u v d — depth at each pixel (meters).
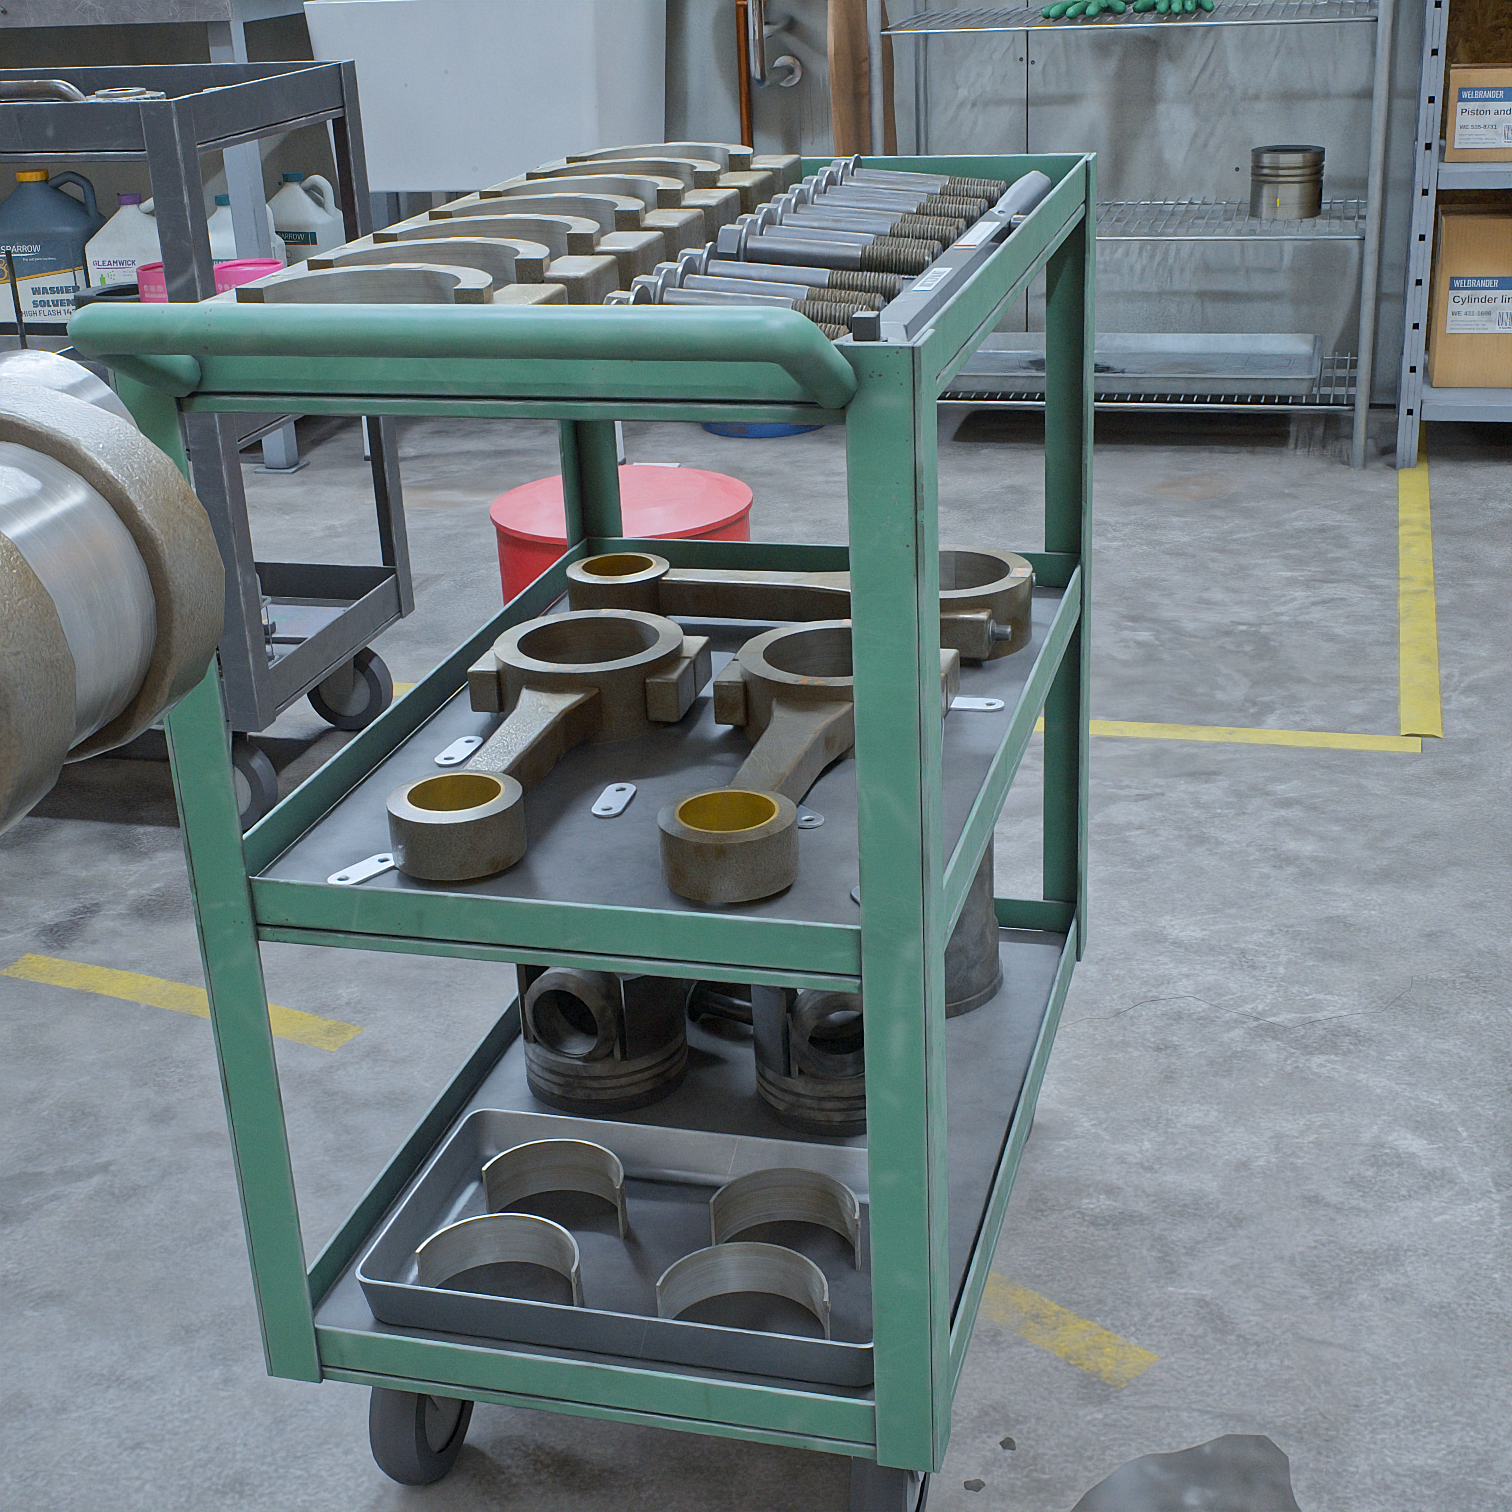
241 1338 1.722
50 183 4.401
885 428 1.078
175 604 0.667
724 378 1.095
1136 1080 2.018
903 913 1.178
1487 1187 1.834
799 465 4.119
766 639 1.569
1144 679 2.983
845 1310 1.445
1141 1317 1.694
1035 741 2.794
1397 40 4.053
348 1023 2.188
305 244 4.526
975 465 4.060
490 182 4.008
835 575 1.738
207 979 1.321
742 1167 1.585
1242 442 4.125
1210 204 4.220
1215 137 4.202
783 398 1.090
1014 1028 1.786
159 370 1.130
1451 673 2.949
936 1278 1.263
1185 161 4.234
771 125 4.419
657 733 1.556
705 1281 1.458
